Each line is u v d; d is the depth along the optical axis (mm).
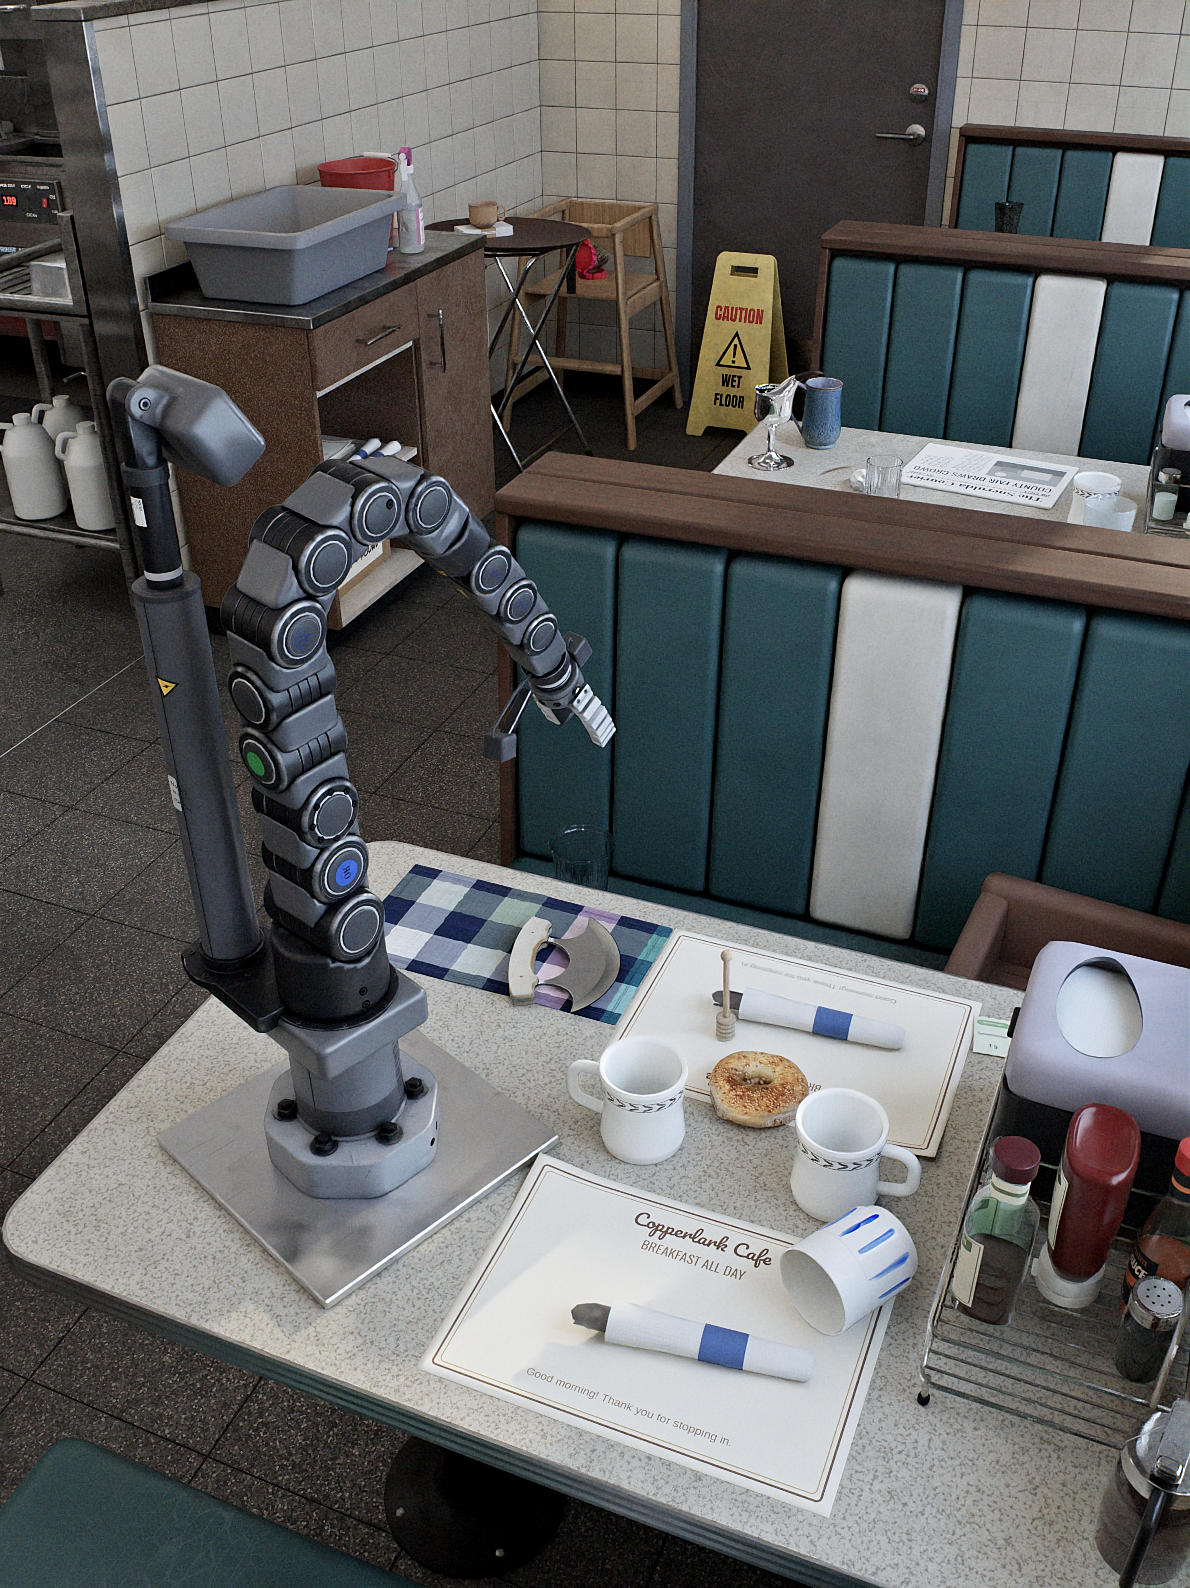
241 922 1294
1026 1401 1125
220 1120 1422
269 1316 1245
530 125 5217
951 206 4786
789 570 1918
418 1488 1883
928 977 1608
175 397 1061
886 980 1604
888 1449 1133
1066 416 3321
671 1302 1252
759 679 1998
